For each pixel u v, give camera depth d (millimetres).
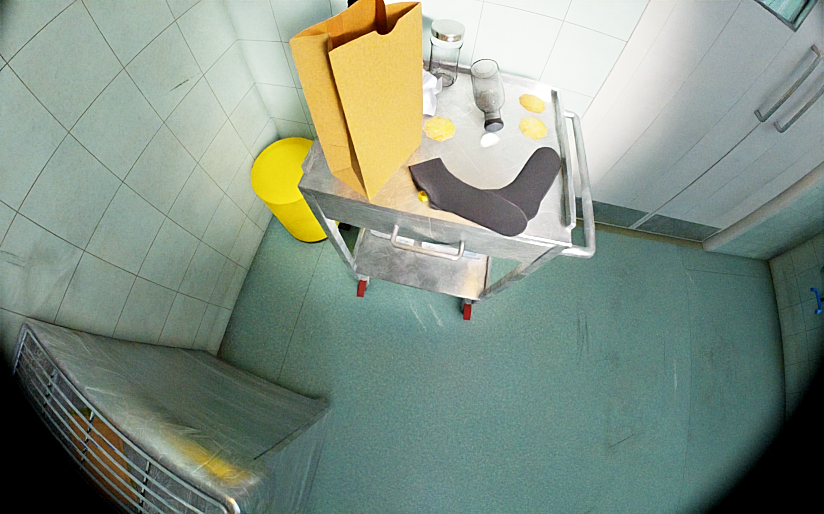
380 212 513
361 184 479
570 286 1221
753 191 866
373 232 1051
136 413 262
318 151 541
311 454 617
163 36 567
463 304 1115
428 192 487
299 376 974
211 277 941
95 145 443
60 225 363
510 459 808
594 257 1300
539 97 661
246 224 1149
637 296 1178
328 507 673
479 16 657
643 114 793
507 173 536
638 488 644
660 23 514
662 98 721
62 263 364
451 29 549
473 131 589
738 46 490
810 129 520
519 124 607
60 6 276
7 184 237
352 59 295
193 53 689
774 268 1148
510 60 738
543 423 887
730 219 1072
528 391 968
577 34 621
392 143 456
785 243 1012
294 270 1224
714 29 494
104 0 370
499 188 517
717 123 703
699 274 1218
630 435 805
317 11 732
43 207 321
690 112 718
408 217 504
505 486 741
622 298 1177
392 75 358
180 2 582
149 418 272
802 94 462
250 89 1007
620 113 821
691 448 696
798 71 426
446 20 569
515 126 603
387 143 443
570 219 466
